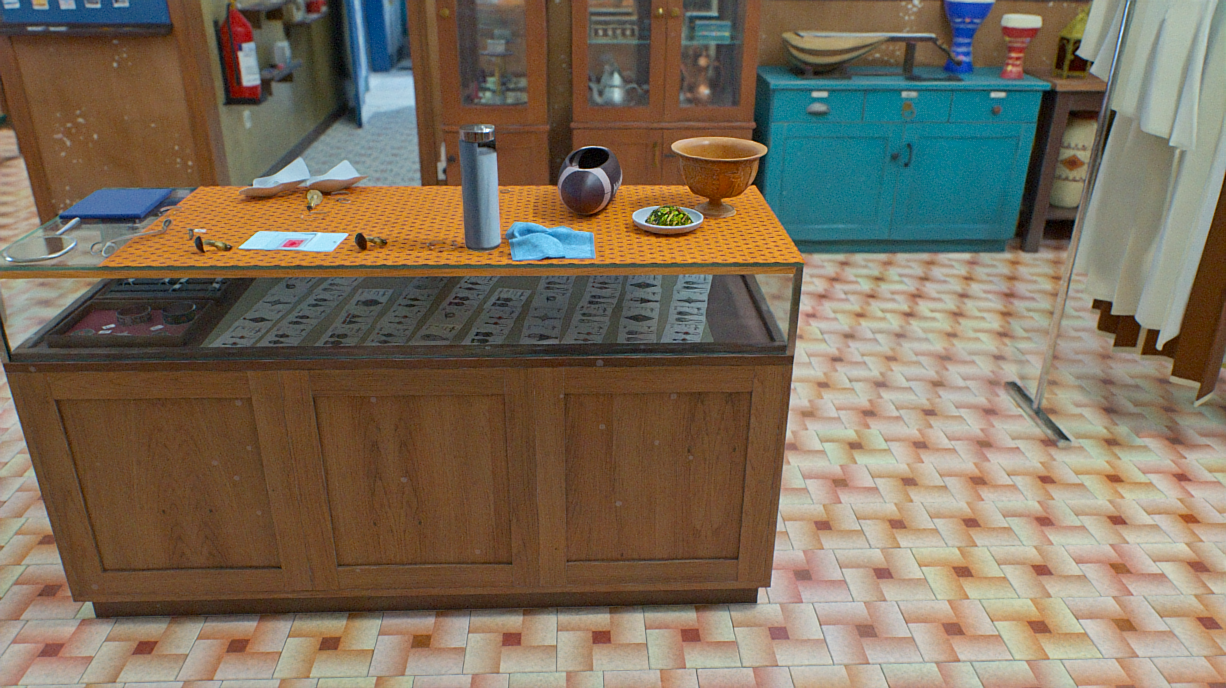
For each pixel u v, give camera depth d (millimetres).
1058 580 2289
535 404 1915
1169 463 2781
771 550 2101
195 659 2022
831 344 3514
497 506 2027
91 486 1961
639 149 4162
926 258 4391
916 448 2843
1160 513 2549
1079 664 2035
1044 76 4239
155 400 1882
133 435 1914
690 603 2194
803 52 4046
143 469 1949
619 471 2003
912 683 1980
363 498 2004
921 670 2014
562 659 2033
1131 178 2763
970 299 3934
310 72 6307
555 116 4494
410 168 5783
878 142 4176
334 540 2047
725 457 2000
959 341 3550
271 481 1966
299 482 1970
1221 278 2588
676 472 2010
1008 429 2953
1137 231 2714
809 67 4094
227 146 4765
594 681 1976
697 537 2086
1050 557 2371
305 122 6176
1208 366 2604
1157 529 2483
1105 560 2362
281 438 1923
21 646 2052
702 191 2025
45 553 2344
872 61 4449
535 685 1964
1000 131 4174
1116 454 2823
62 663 2008
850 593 2242
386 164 5866
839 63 4098
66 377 1844
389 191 2221
